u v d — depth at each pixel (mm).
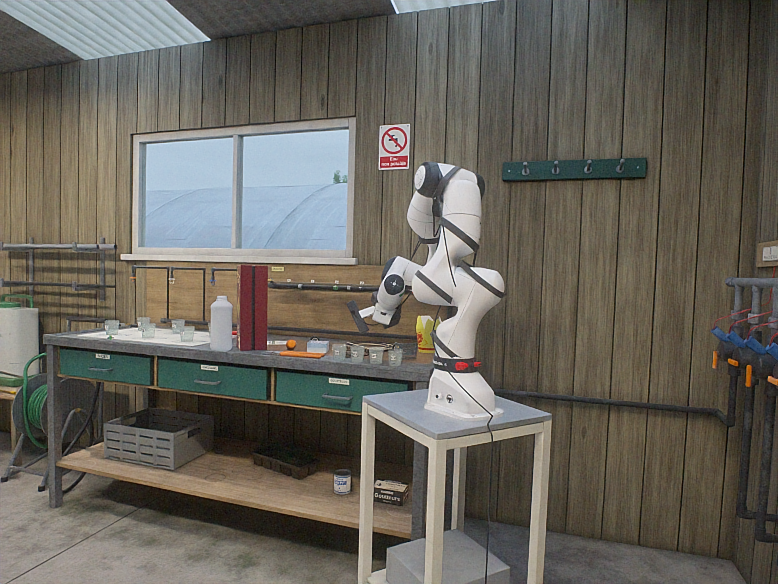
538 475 1328
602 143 2075
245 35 2580
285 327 2489
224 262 2644
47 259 3073
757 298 1609
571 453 2160
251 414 2653
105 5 2414
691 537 2024
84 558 1880
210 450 2476
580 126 2099
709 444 1993
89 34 2678
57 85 2998
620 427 2095
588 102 2086
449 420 1246
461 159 2260
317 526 2193
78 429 2659
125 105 2840
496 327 2240
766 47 1859
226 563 1889
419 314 2325
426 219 1581
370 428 1454
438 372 1359
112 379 2132
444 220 1368
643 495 2076
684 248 1996
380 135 2371
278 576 1820
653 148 2017
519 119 2175
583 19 2078
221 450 2453
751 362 1519
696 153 1969
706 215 1967
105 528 2106
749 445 1631
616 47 2044
